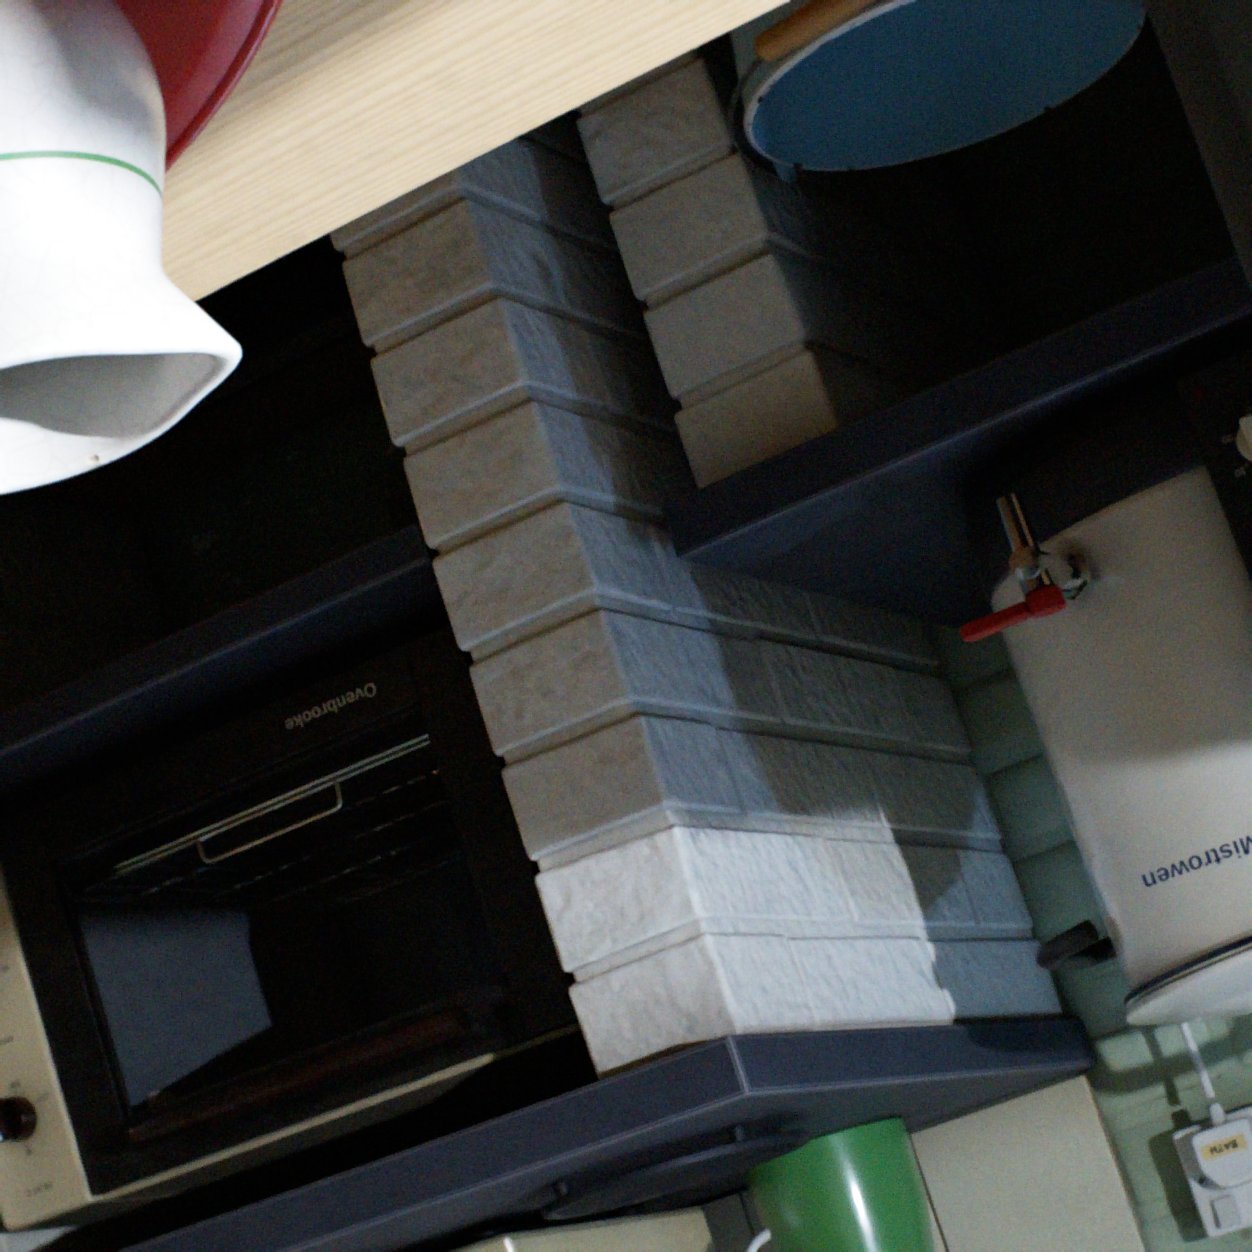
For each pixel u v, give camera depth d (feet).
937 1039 6.971
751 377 6.768
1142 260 7.973
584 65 2.067
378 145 2.093
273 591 6.849
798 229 6.959
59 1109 7.268
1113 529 6.263
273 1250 6.503
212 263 2.199
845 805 7.160
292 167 2.086
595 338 6.998
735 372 6.796
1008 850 7.999
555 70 2.061
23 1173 7.298
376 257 6.791
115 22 1.604
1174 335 6.186
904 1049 6.789
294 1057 6.995
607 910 6.391
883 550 7.045
